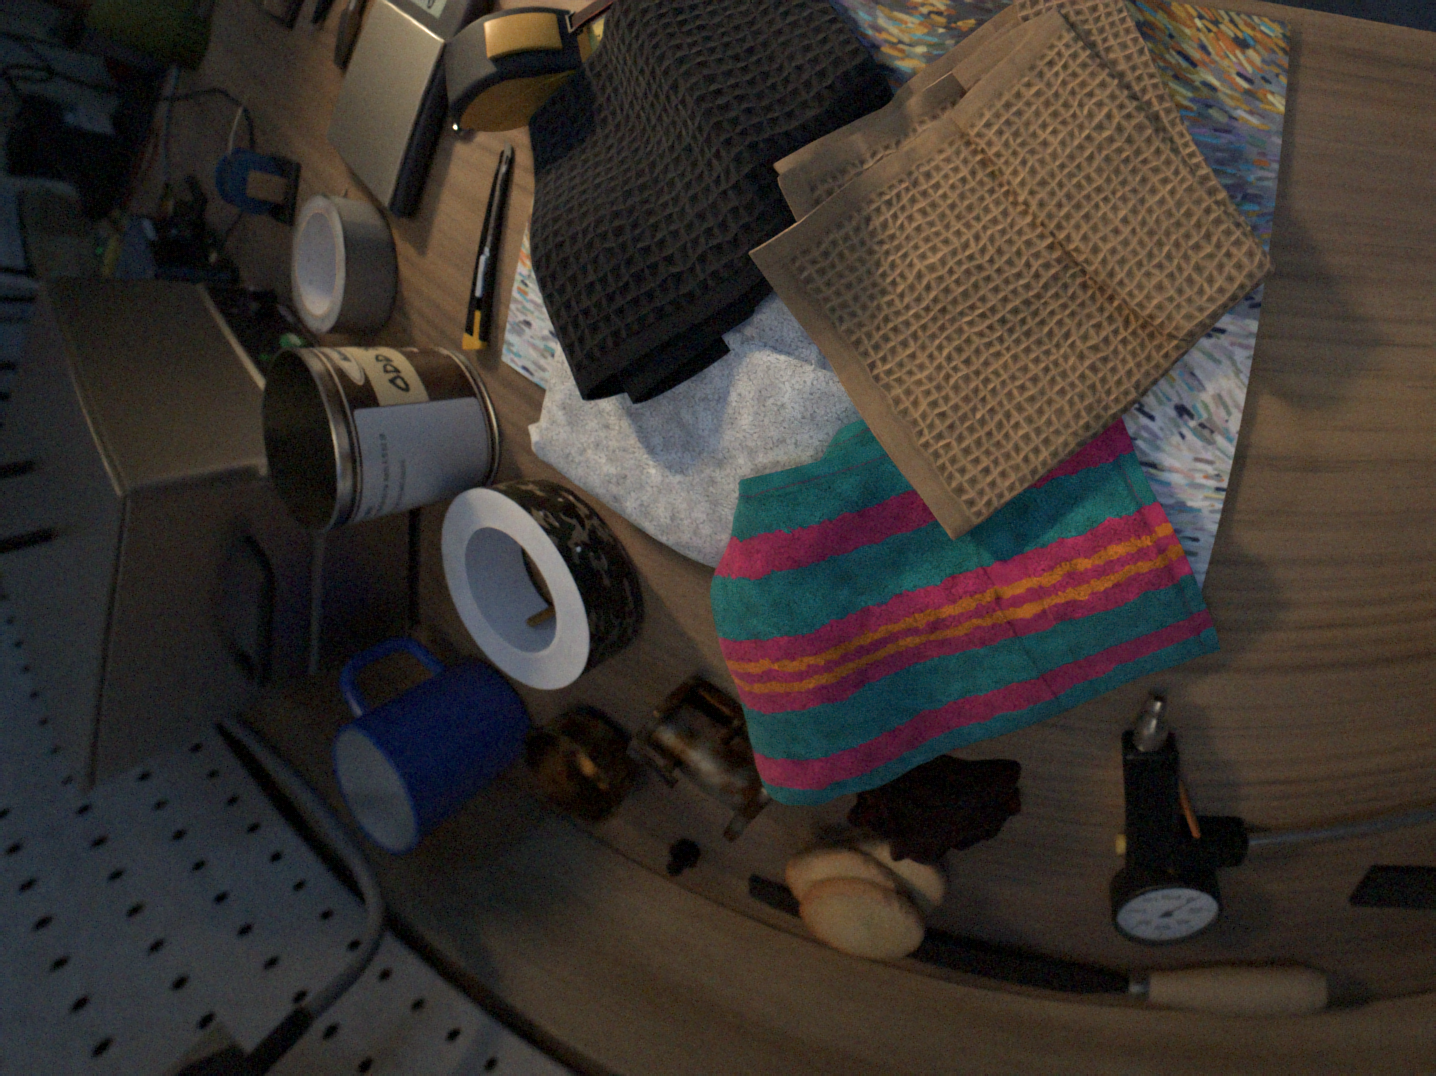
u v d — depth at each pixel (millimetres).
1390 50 319
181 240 195
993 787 152
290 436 127
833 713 141
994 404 236
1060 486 226
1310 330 266
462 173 292
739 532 179
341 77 316
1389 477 233
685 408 220
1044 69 285
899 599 182
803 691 142
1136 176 264
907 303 253
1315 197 291
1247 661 196
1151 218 255
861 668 158
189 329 127
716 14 298
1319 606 207
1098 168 266
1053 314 256
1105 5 301
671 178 253
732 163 245
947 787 150
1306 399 252
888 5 329
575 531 192
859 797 147
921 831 127
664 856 111
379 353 185
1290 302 271
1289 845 133
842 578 180
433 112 292
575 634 150
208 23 335
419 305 255
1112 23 297
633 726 157
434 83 294
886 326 250
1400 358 257
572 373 200
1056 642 182
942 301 253
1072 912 117
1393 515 224
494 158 297
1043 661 179
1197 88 309
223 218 253
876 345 246
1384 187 291
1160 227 253
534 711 146
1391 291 270
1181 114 304
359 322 221
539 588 190
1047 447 225
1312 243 282
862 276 254
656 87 267
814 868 111
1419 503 225
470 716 114
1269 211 285
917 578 191
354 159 265
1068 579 194
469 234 277
